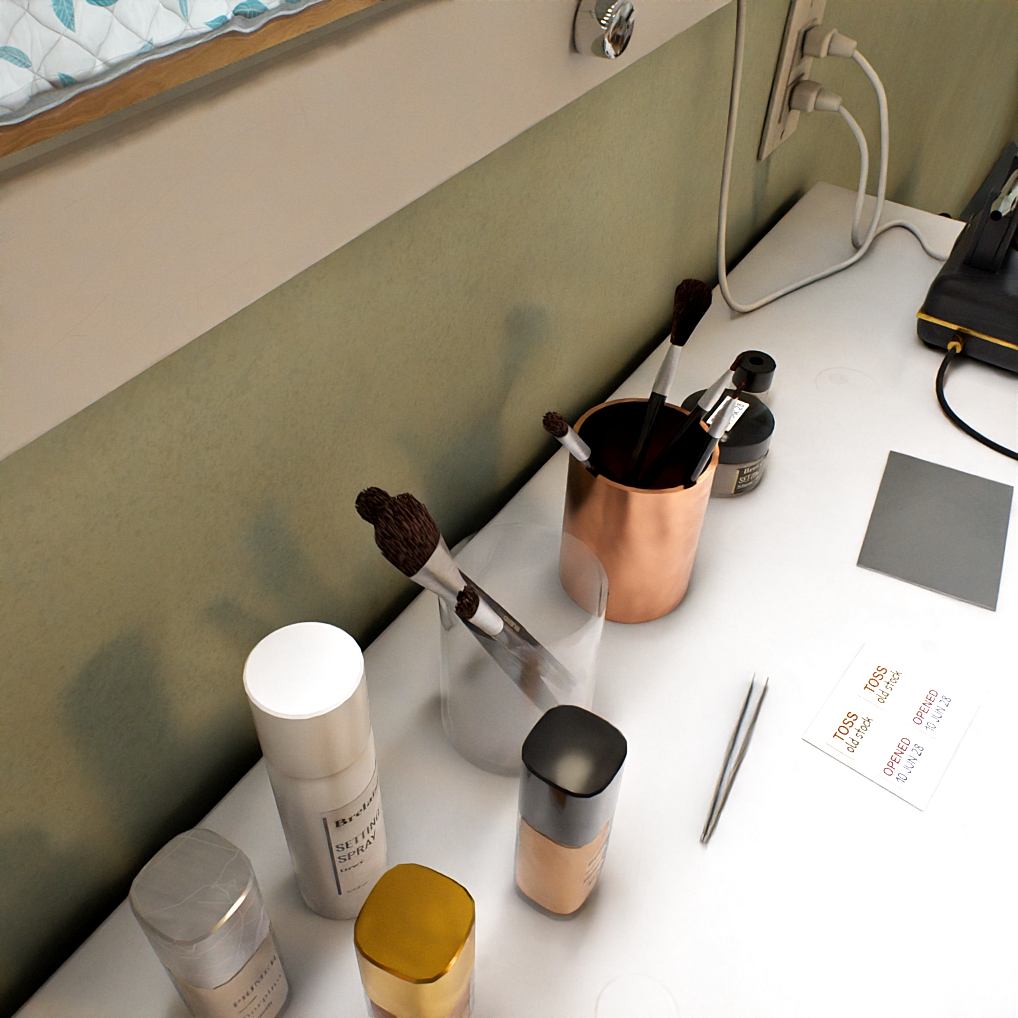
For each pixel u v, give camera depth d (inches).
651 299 26.96
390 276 16.00
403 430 18.40
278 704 11.85
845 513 22.94
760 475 23.35
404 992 11.66
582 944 15.66
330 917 15.75
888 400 26.09
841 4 30.66
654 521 18.25
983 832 17.25
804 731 18.63
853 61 34.57
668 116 22.87
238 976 12.93
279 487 15.78
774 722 18.76
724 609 20.74
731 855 16.81
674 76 22.24
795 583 21.32
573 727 13.85
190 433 13.50
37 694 13.05
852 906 16.23
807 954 15.65
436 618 20.34
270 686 12.04
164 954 12.23
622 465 20.90
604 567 19.38
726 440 22.13
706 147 25.78
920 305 29.48
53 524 12.08
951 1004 15.17
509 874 16.46
